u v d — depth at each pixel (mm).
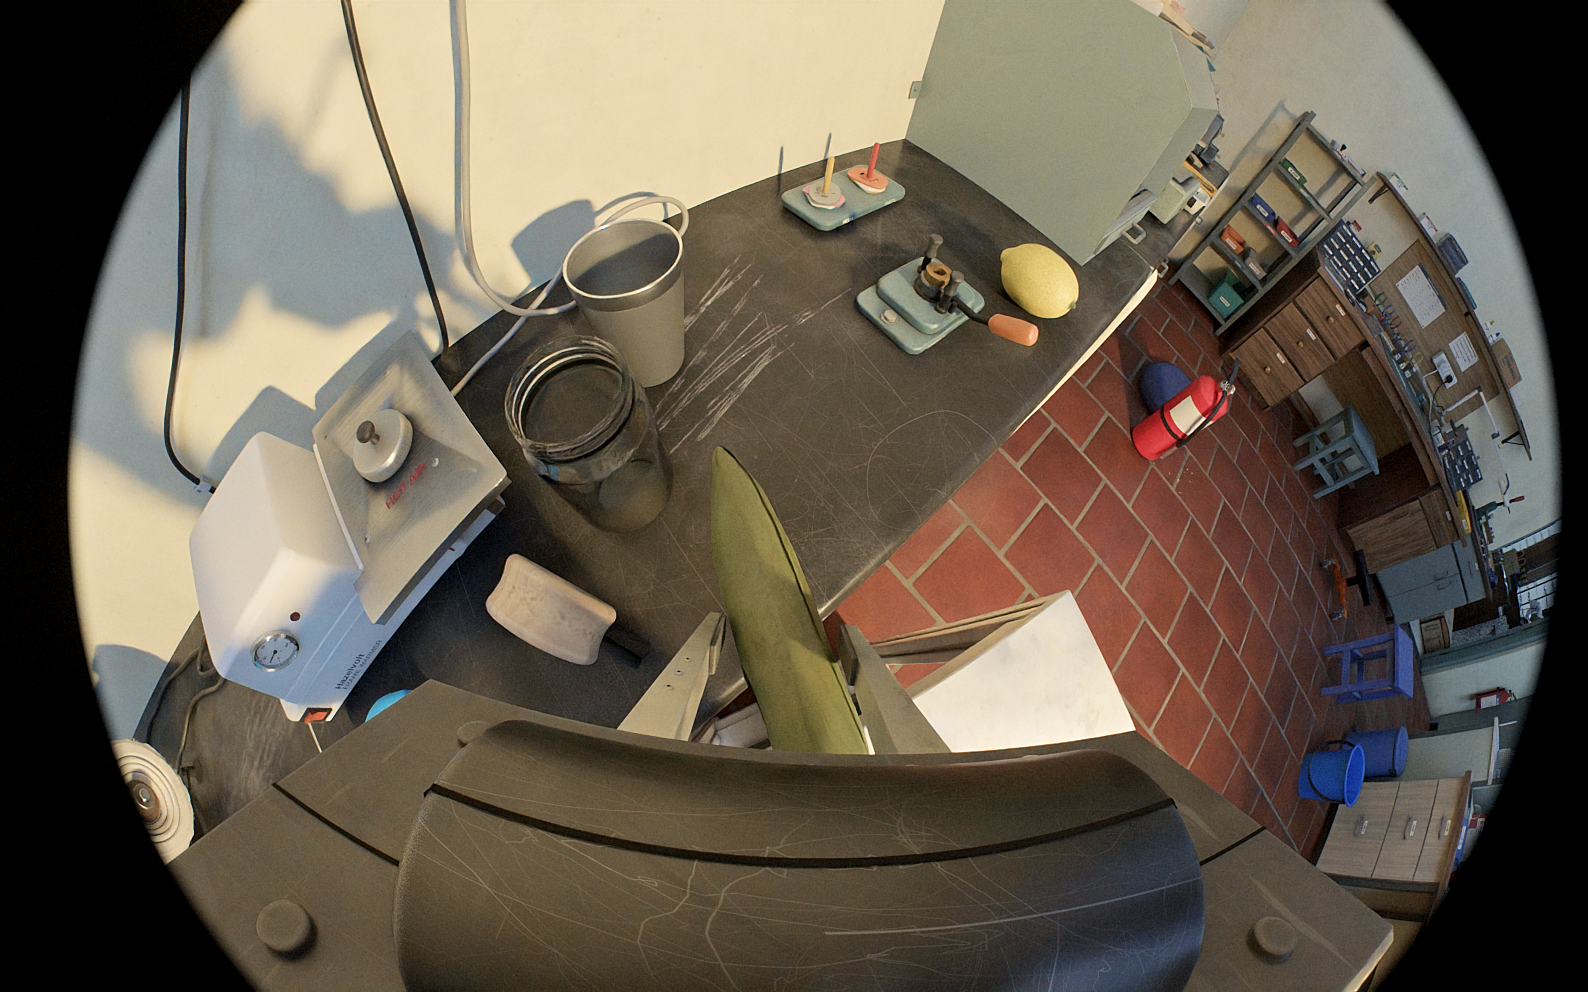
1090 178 427
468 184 225
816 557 327
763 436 357
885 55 417
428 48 143
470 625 271
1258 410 1730
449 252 284
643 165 366
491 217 293
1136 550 1288
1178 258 2053
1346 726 1115
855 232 468
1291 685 1171
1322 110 799
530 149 271
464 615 272
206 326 122
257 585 126
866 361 398
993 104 448
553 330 372
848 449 363
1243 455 1569
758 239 444
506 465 319
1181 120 291
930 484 361
